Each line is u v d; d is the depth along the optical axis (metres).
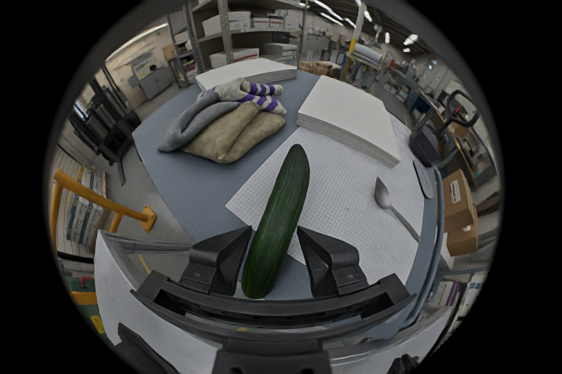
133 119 1.226
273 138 0.212
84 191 0.220
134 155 1.272
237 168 0.189
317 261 0.097
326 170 0.189
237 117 0.171
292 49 0.795
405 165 0.203
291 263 0.140
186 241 0.888
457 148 0.377
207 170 0.187
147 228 0.866
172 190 0.173
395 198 0.172
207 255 0.063
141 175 1.129
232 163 0.192
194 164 0.192
